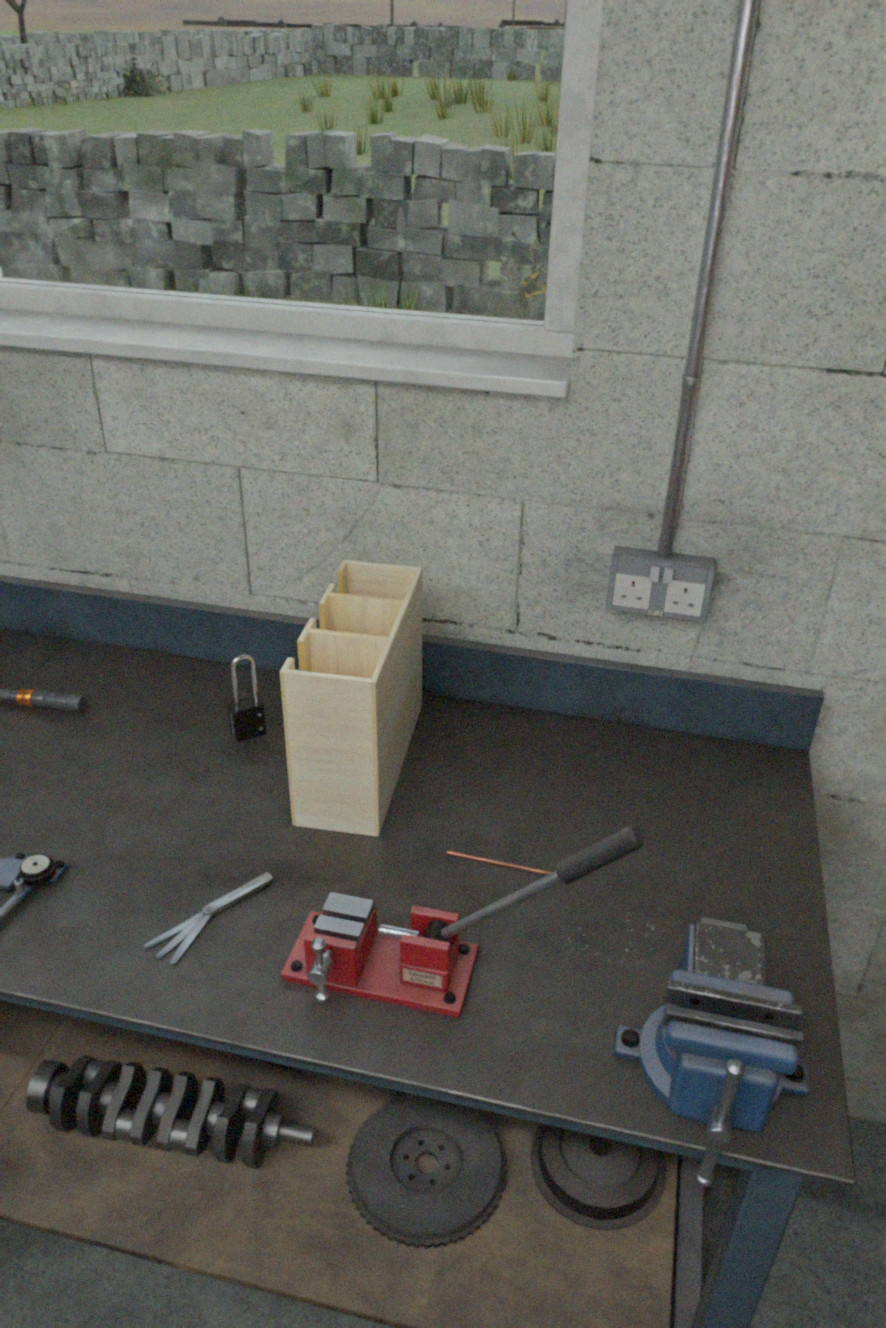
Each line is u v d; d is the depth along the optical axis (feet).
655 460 4.595
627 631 5.094
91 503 5.437
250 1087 5.688
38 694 5.143
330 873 4.241
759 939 3.470
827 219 3.929
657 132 3.909
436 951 3.583
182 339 4.870
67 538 5.599
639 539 4.816
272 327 5.030
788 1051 2.987
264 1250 5.160
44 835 4.398
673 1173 5.556
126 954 3.851
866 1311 5.591
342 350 4.771
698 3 3.664
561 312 4.669
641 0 3.699
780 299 4.118
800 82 3.720
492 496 4.887
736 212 3.989
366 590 4.939
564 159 4.332
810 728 4.958
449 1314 4.924
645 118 3.893
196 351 4.740
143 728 5.072
